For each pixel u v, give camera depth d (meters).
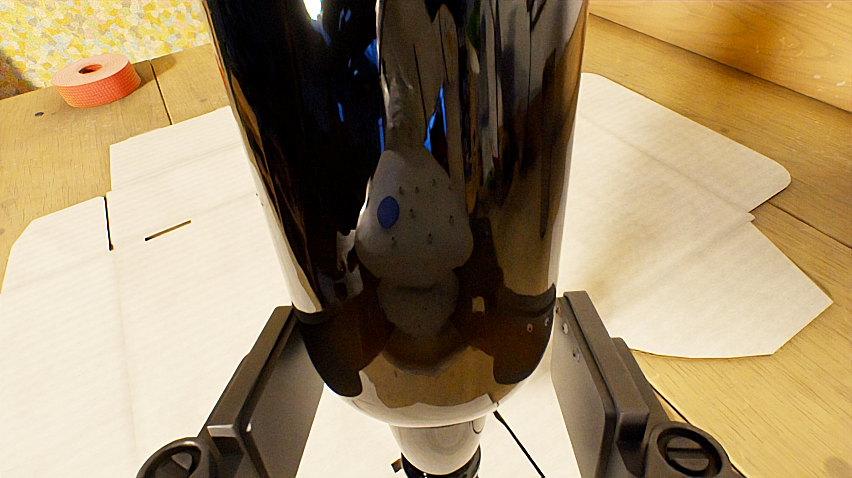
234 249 0.292
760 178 0.305
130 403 0.222
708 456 0.070
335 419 0.209
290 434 0.098
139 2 0.547
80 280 0.282
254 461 0.085
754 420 0.199
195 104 0.442
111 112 0.443
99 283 0.280
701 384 0.212
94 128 0.423
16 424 0.218
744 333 0.225
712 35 0.420
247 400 0.083
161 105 0.446
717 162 0.319
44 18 0.510
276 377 0.093
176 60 0.521
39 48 0.526
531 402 0.208
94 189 0.355
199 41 0.613
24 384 0.233
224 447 0.081
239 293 0.266
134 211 0.327
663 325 0.231
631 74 0.423
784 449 0.190
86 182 0.362
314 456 0.198
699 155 0.326
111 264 0.291
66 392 0.229
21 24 0.503
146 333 0.251
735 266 0.254
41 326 0.259
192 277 0.278
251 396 0.085
